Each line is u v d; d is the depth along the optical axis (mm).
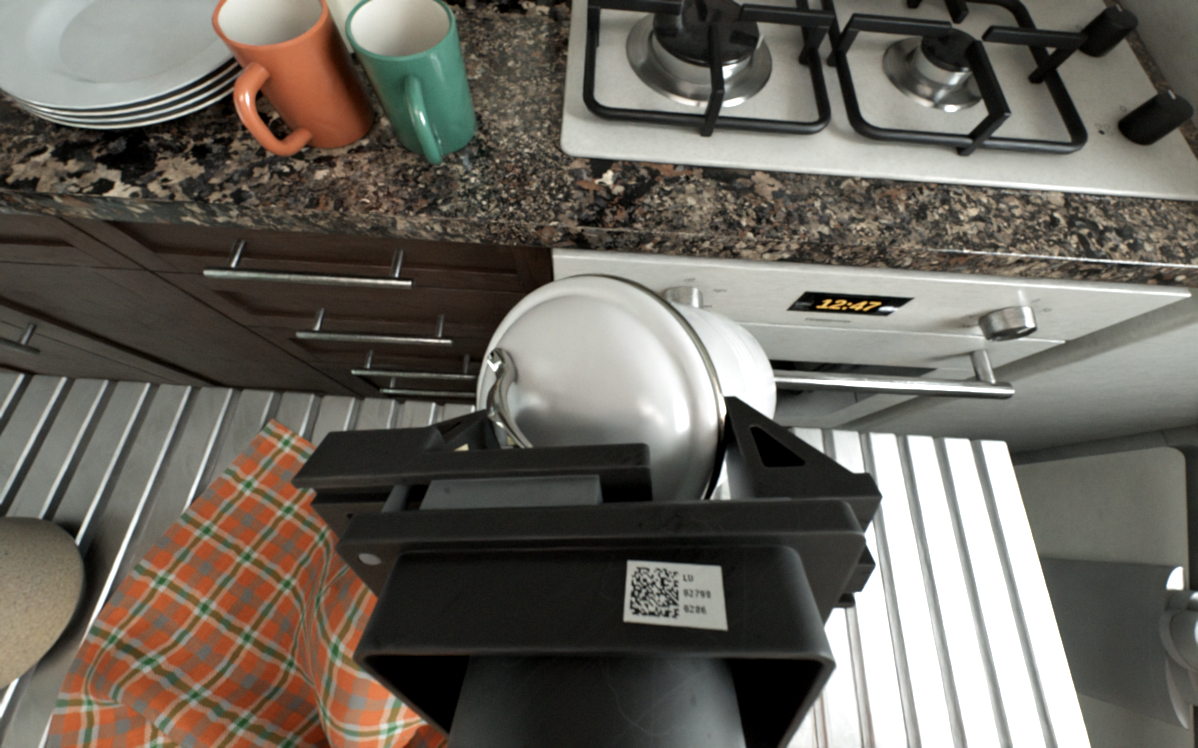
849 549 79
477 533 84
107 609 284
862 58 410
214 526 305
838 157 364
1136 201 374
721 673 79
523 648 70
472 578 81
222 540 302
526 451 100
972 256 349
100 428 325
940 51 381
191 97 323
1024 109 398
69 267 488
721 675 78
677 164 358
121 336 702
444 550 86
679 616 71
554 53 397
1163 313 447
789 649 66
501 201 335
